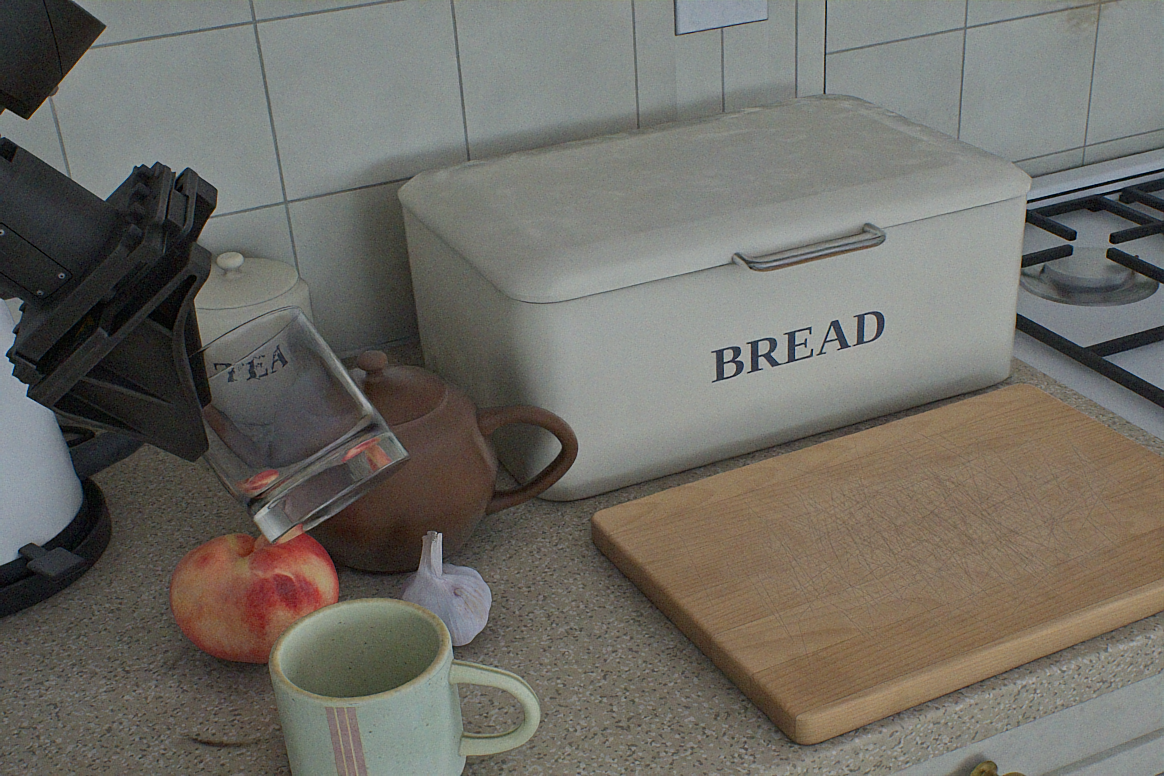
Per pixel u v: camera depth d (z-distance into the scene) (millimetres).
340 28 1169
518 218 1071
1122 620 906
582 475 1060
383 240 1264
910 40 1391
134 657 940
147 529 1070
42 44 608
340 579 1002
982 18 1414
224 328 1104
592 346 1015
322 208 1229
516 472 1091
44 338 647
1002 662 873
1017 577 926
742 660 870
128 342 666
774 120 1231
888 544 965
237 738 867
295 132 1192
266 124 1179
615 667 905
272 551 898
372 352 973
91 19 616
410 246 1180
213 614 887
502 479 1103
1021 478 1025
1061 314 1313
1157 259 1404
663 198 1090
